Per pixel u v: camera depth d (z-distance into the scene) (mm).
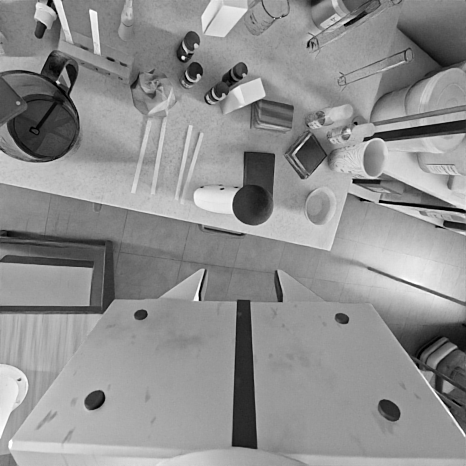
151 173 484
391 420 77
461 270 2774
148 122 463
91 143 436
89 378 92
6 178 400
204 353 102
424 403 82
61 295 1055
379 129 861
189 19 456
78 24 396
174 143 490
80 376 92
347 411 80
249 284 1716
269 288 1788
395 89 906
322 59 577
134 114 453
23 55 378
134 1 418
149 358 100
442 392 2635
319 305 128
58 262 1065
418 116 523
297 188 621
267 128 536
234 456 64
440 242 2505
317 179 639
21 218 1153
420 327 2679
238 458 64
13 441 73
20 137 397
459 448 70
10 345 560
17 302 998
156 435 74
